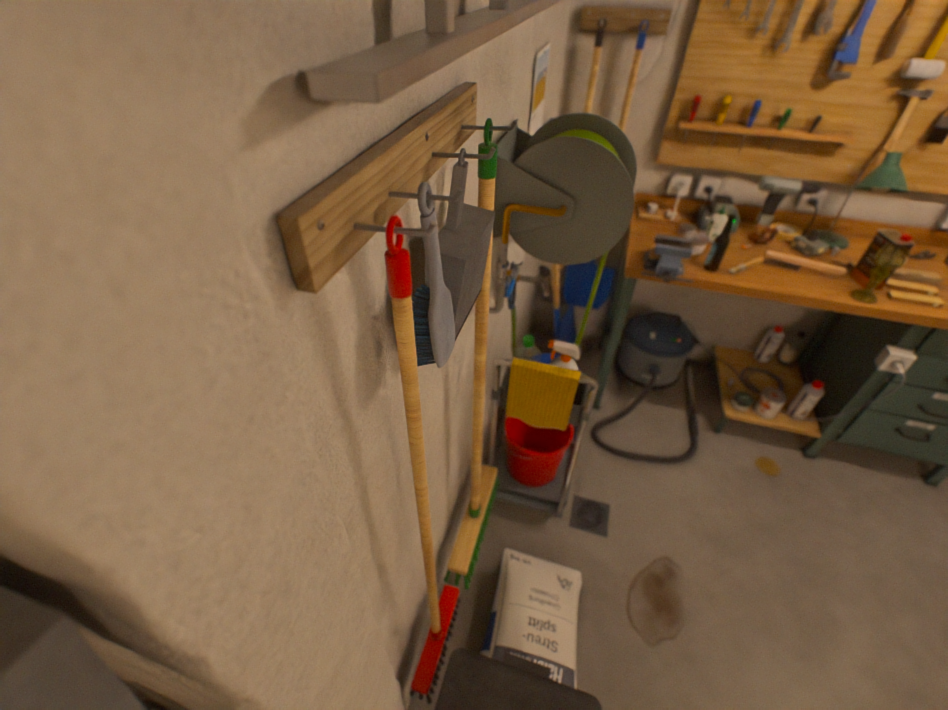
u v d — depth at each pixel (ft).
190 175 0.822
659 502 6.665
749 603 5.649
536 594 5.119
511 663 3.789
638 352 7.681
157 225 0.778
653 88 6.392
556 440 6.572
